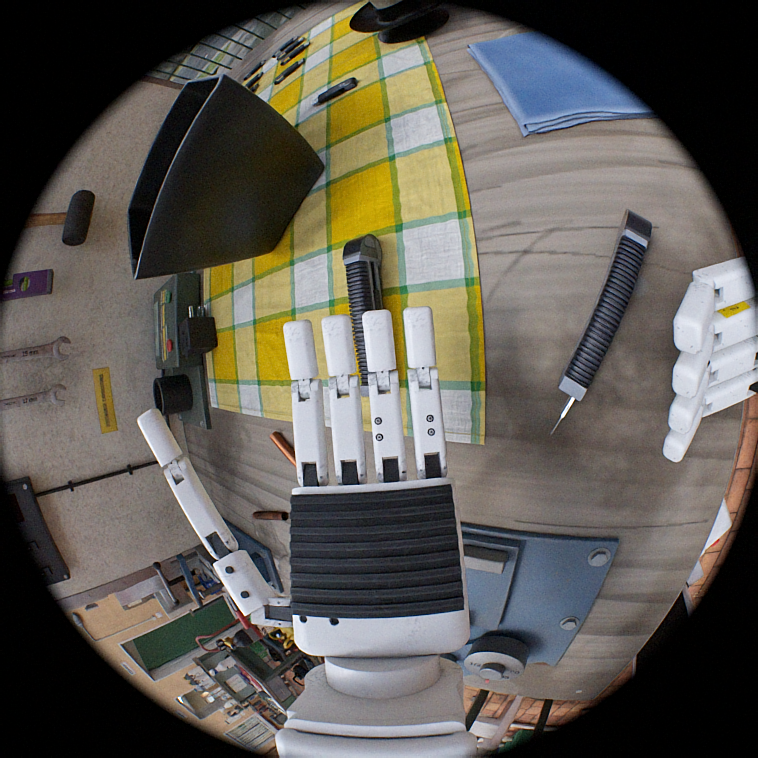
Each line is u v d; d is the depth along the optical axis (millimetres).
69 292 318
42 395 261
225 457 455
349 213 251
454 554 105
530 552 194
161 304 444
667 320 127
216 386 431
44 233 232
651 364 139
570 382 156
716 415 107
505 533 207
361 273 216
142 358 480
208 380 446
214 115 122
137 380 472
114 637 1435
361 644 89
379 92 207
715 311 59
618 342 152
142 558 430
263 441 377
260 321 342
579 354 151
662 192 105
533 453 196
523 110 141
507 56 126
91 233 332
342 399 144
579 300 164
